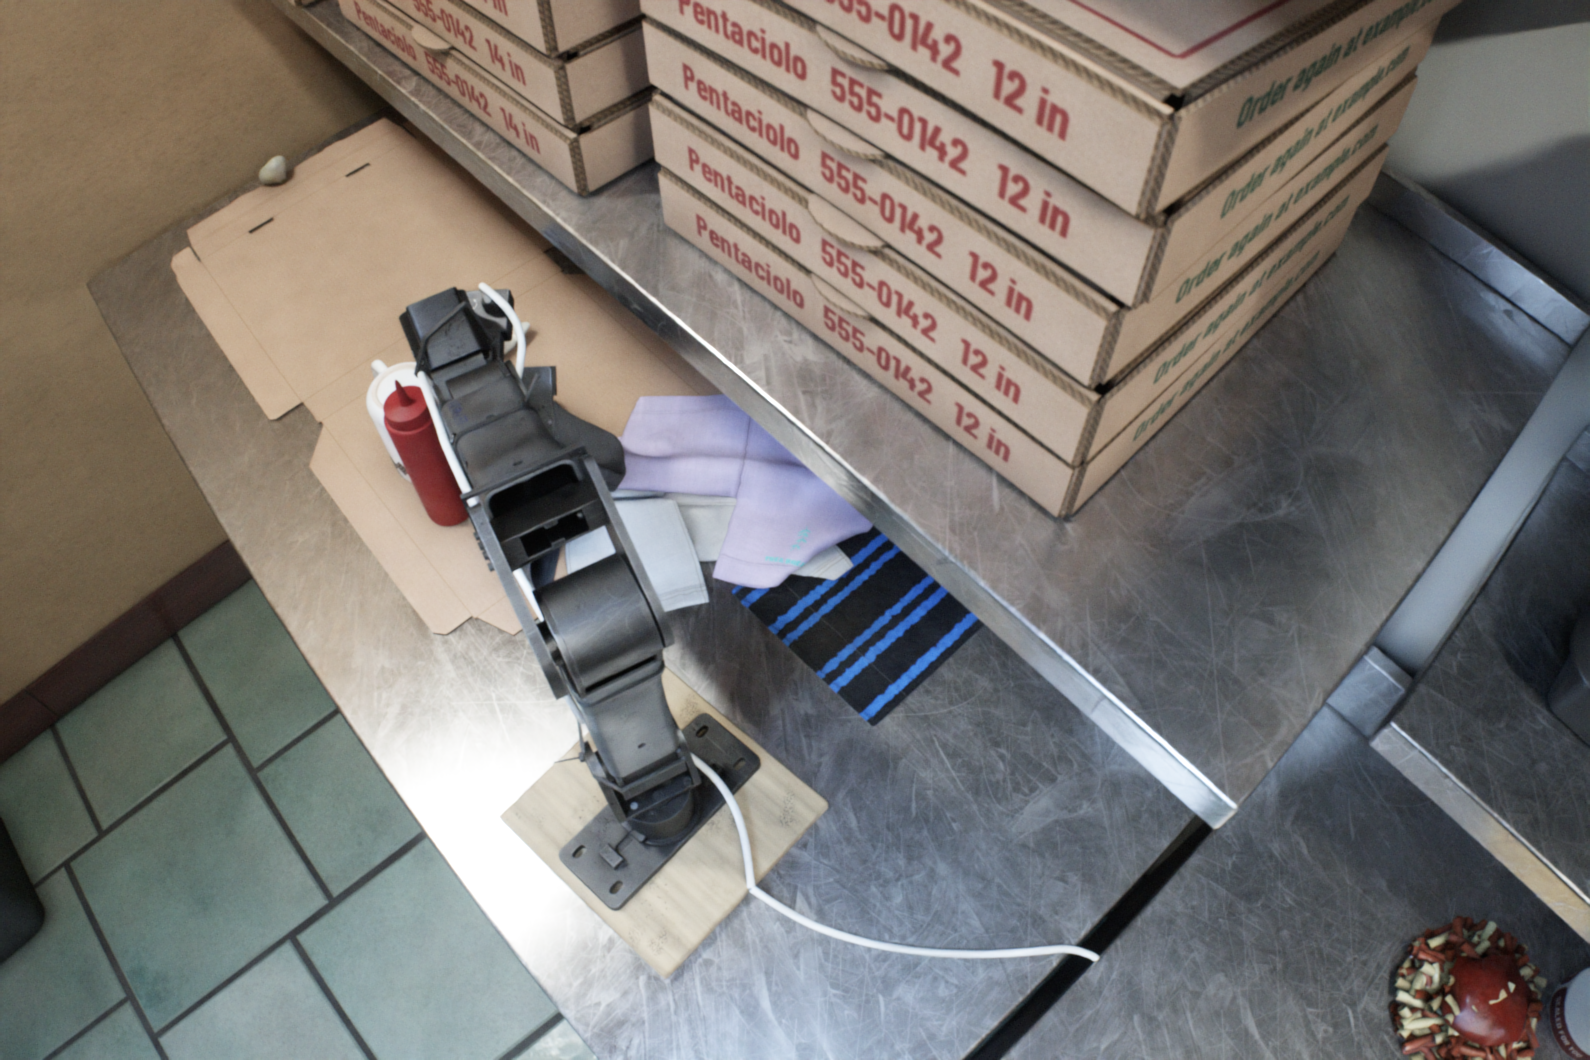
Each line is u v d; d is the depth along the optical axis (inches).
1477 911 35.18
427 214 56.33
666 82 22.83
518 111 27.00
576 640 23.95
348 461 47.17
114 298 53.96
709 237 25.34
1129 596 20.77
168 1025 64.90
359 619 42.86
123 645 78.32
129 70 52.40
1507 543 25.53
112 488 69.43
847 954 35.56
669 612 42.98
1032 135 15.43
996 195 17.33
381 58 31.63
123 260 55.70
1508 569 24.52
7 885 64.86
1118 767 39.10
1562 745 21.83
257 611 83.23
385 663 41.76
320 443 47.77
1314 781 38.47
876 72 17.57
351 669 41.61
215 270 54.59
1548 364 24.24
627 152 27.33
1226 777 18.66
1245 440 22.86
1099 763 39.21
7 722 73.25
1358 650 19.99
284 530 45.30
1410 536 21.43
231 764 75.91
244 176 62.54
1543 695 22.57
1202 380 23.22
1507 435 22.95
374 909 70.18
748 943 35.81
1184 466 22.48
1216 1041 33.37
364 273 53.92
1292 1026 33.46
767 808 37.90
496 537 24.19
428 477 42.18
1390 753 22.90
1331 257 26.17
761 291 25.08
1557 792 21.21
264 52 57.98
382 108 66.71
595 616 24.10
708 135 22.72
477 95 28.44
